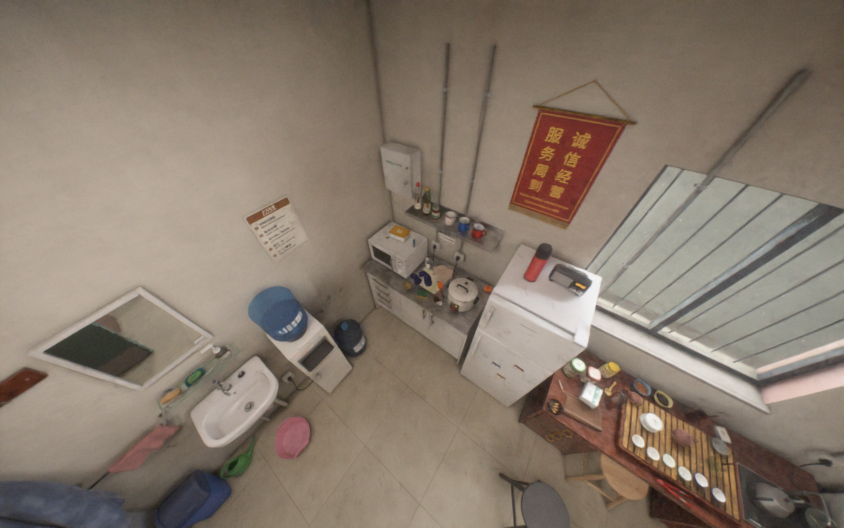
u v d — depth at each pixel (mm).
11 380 784
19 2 540
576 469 1840
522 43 1004
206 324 1320
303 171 1411
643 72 845
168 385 1281
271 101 1119
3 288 707
